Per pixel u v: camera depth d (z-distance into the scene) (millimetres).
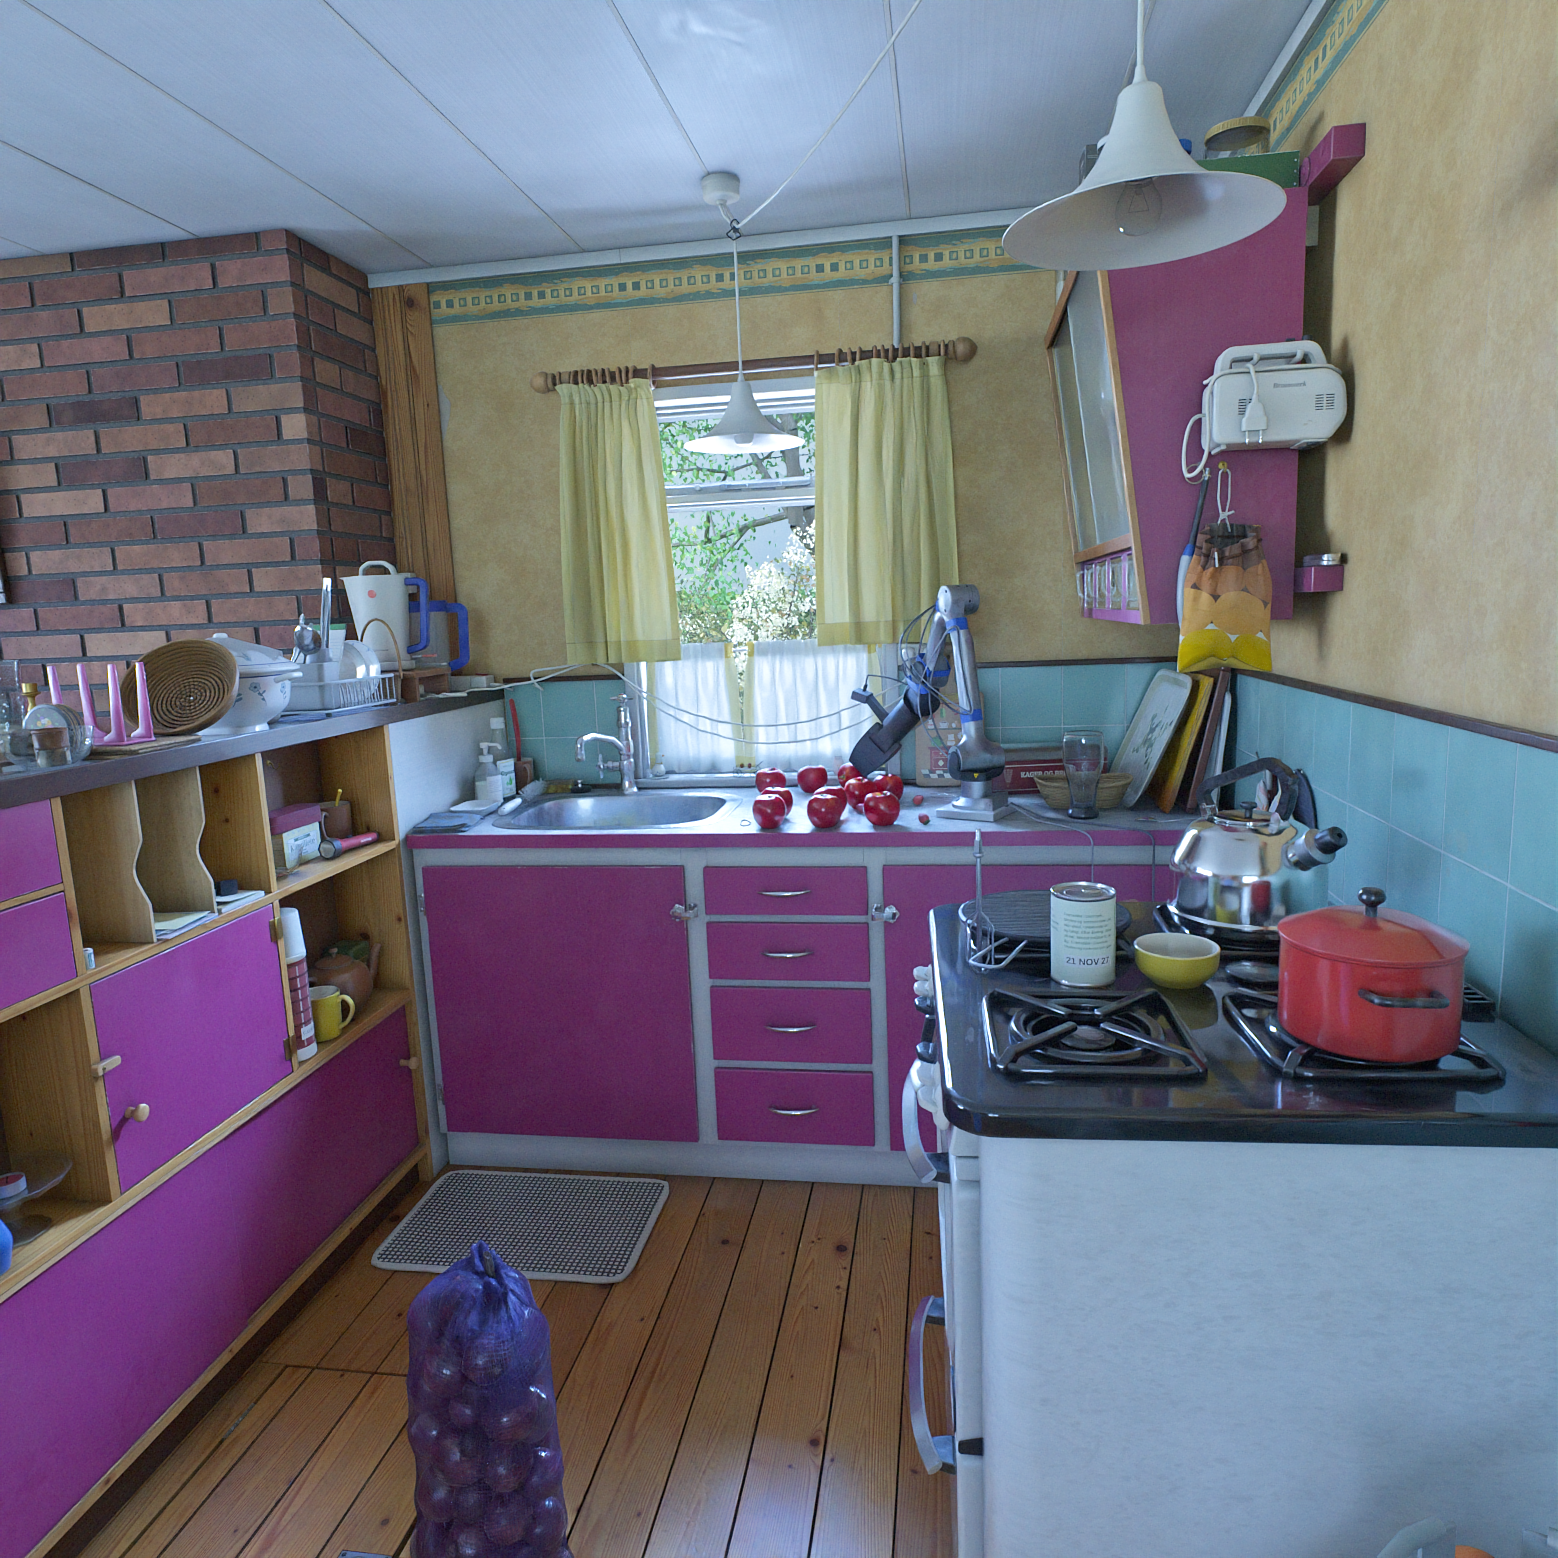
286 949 1929
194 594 2546
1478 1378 932
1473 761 1171
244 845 1859
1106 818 2179
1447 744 1233
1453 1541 781
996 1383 1009
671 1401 1709
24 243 2393
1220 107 1970
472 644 2832
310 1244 1988
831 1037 2234
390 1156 2273
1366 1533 968
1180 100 1936
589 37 1642
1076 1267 959
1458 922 1212
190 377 2457
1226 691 2163
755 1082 2278
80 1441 1448
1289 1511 974
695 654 2752
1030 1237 961
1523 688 1081
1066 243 1116
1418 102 1297
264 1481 1583
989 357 2507
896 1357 1787
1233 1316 949
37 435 2542
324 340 2508
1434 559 1274
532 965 2318
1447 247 1228
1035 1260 963
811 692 2746
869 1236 2133
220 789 1849
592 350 2654
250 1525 1506
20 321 2501
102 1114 1488
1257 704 1991
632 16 1587
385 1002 2255
